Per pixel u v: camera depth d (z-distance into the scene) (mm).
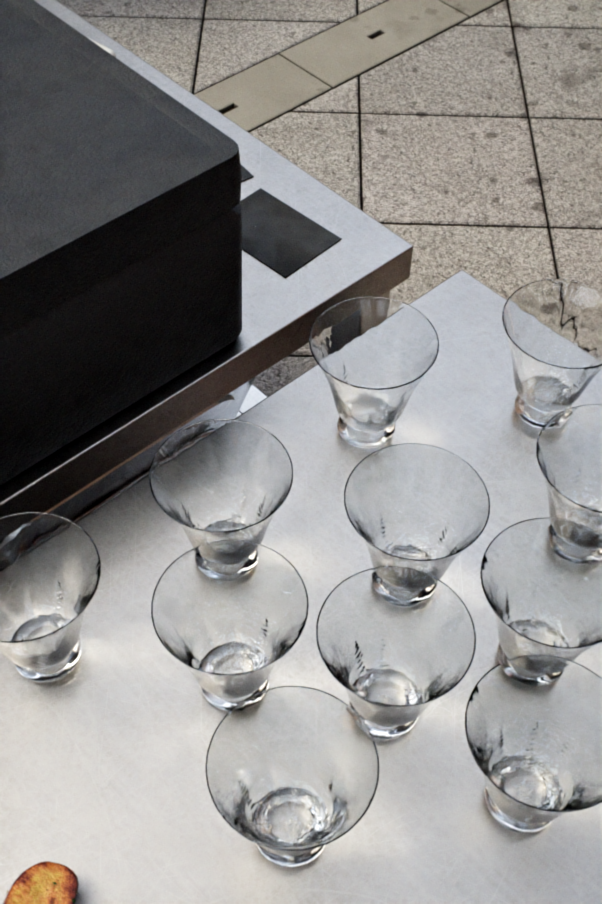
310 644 775
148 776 714
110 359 849
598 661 770
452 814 701
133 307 831
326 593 801
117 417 902
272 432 895
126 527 835
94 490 1038
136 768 717
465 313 984
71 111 843
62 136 823
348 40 2873
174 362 908
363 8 2972
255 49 2841
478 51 2851
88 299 792
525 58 2834
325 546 827
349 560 819
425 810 703
